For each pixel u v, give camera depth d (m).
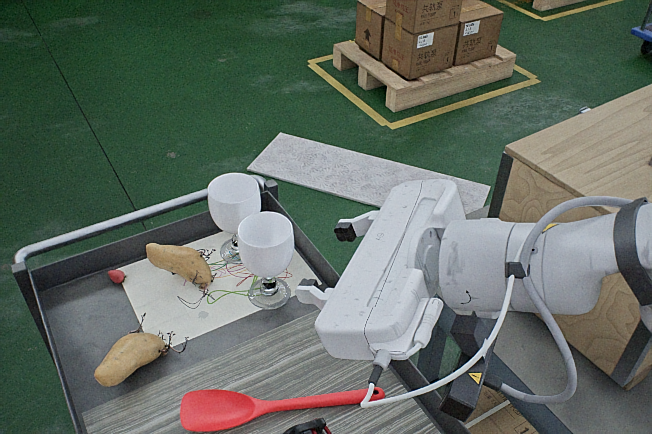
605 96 3.186
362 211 2.431
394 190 0.595
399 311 0.457
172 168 2.642
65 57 3.460
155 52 3.525
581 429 1.044
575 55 3.563
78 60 3.433
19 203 2.444
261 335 0.948
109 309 0.986
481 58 3.206
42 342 1.913
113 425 0.826
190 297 1.008
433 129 2.914
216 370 0.897
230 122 2.940
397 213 0.562
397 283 0.483
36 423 1.697
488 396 1.713
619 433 1.039
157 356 0.894
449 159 2.721
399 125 2.937
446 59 3.078
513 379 1.140
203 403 0.838
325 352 0.925
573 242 0.427
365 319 0.462
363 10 3.171
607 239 0.412
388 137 2.855
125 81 3.248
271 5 4.103
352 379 0.888
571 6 4.156
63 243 1.065
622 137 1.111
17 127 2.882
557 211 0.438
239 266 1.065
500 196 1.142
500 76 3.294
